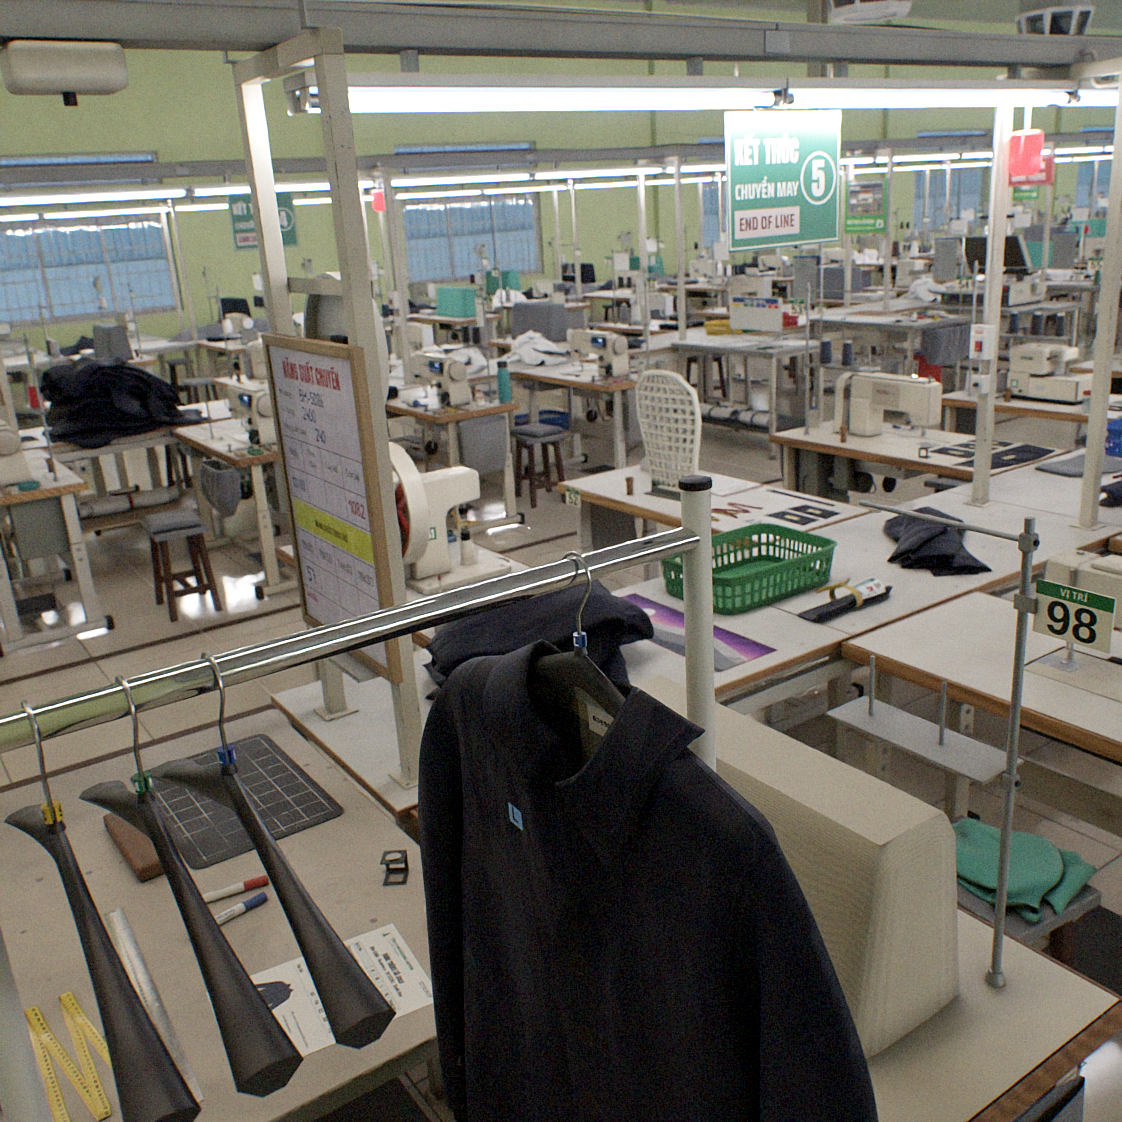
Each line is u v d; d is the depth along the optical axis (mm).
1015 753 1425
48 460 5288
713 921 835
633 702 903
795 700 3999
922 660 2594
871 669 1600
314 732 2432
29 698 4577
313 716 2511
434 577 3346
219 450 5581
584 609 2425
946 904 1447
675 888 876
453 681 1150
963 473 4274
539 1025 1152
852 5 10456
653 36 2340
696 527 998
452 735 1195
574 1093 1122
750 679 2583
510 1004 1211
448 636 2559
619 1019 1004
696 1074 885
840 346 11039
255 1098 1423
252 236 6633
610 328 9996
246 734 2443
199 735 2454
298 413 2187
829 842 1403
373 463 1952
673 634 2844
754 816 825
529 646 1035
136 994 650
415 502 3103
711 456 8037
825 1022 780
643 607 3046
